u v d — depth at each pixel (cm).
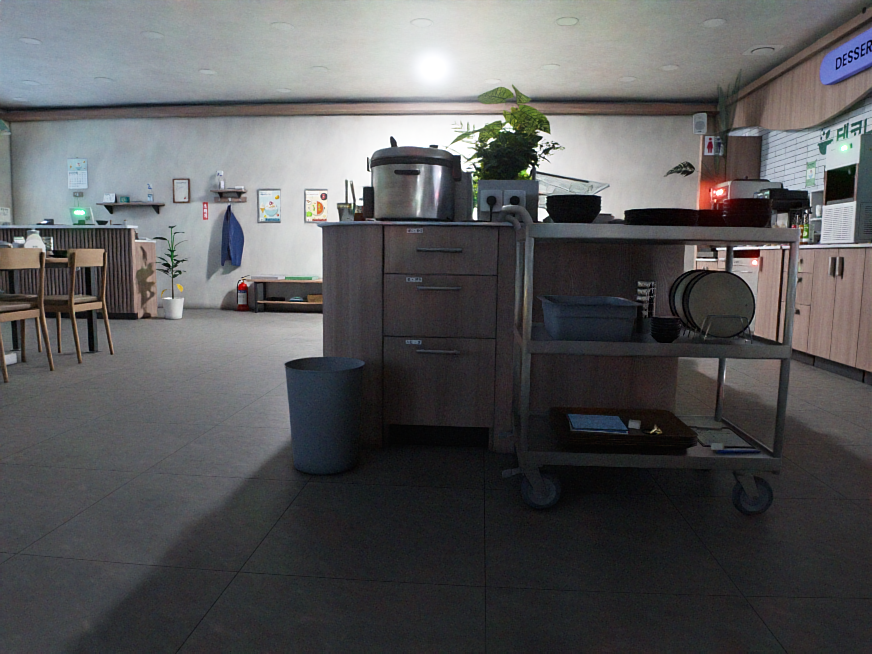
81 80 675.2
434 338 232.1
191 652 112.7
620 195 764.2
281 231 802.5
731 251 209.4
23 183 822.8
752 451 180.4
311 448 206.2
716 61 587.2
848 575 142.4
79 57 594.0
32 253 362.0
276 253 806.4
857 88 451.6
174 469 210.6
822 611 127.5
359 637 119.0
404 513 178.3
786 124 564.4
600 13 479.3
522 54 584.2
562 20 495.2
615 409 213.0
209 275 816.8
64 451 226.1
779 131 606.0
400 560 150.4
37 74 648.6
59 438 241.9
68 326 609.8
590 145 760.2
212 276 816.7
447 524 171.3
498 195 231.5
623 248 223.0
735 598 133.4
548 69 628.5
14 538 155.3
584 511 181.0
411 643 117.4
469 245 227.2
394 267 230.2
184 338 536.3
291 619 124.5
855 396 337.5
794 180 575.5
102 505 178.5
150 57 597.8
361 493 192.9
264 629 120.8
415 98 757.6
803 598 132.8
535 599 133.5
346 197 264.8
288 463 219.5
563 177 288.1
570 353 172.6
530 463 177.1
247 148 793.6
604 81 668.0
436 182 233.7
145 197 811.5
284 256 806.0
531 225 169.4
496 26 512.9
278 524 169.3
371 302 232.7
